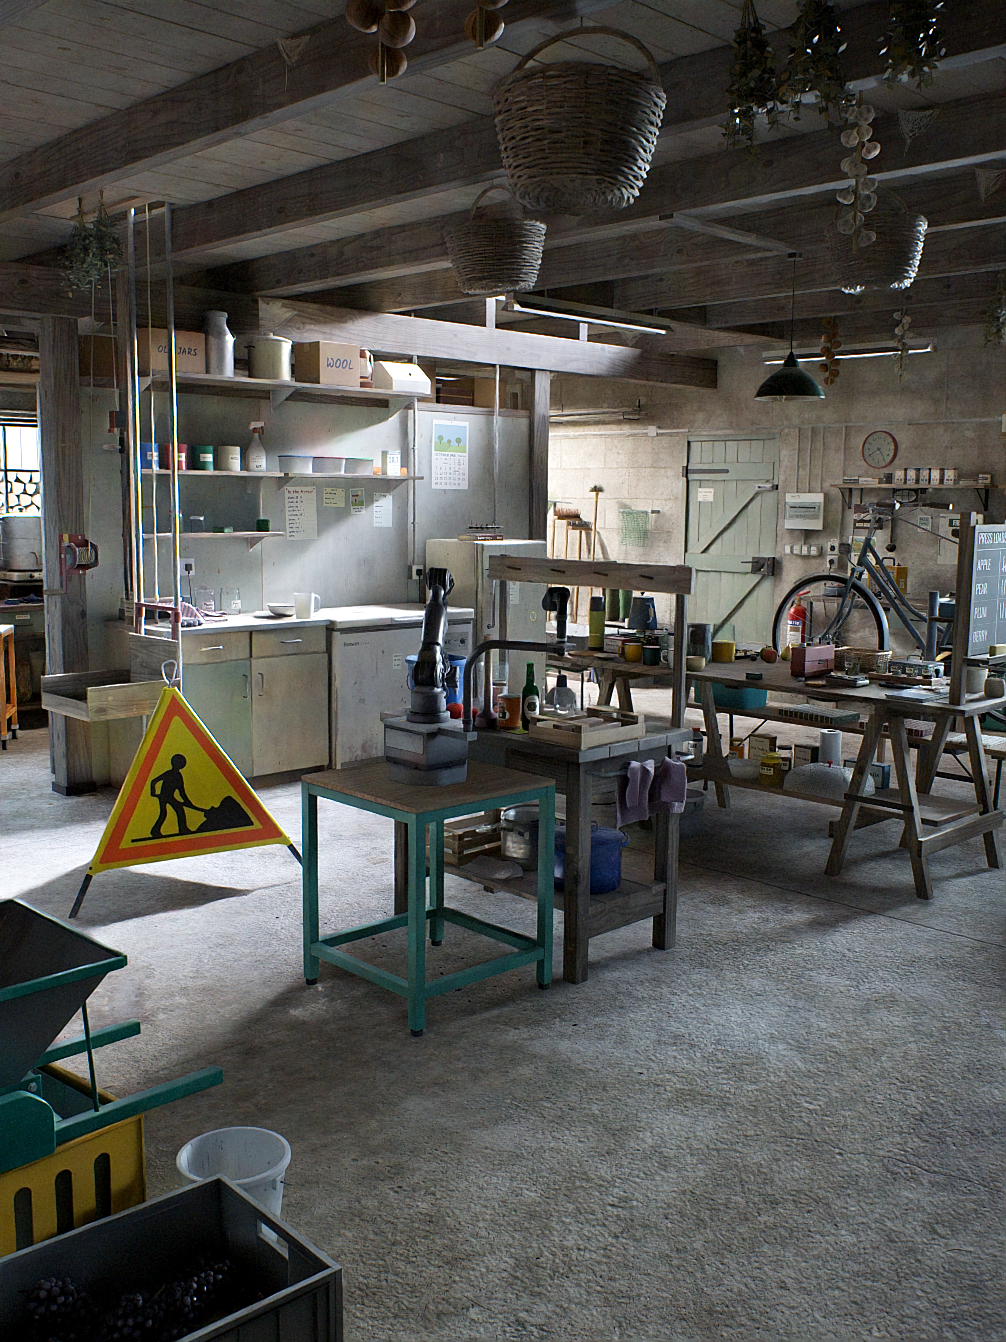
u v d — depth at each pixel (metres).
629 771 3.833
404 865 4.471
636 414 9.983
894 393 8.568
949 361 8.268
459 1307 2.341
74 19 3.298
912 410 8.485
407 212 5.534
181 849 4.734
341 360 6.857
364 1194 2.720
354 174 4.615
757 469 9.410
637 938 4.335
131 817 4.657
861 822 5.174
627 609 10.038
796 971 4.044
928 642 6.019
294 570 7.139
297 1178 2.781
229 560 6.835
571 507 10.786
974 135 3.835
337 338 7.115
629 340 9.295
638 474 10.229
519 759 4.019
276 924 4.433
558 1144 2.942
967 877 5.078
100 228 4.442
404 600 7.729
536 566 4.544
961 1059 3.412
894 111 4.006
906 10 2.247
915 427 8.481
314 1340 2.089
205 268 6.947
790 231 5.305
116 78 3.769
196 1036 3.506
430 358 7.700
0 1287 2.100
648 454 10.137
